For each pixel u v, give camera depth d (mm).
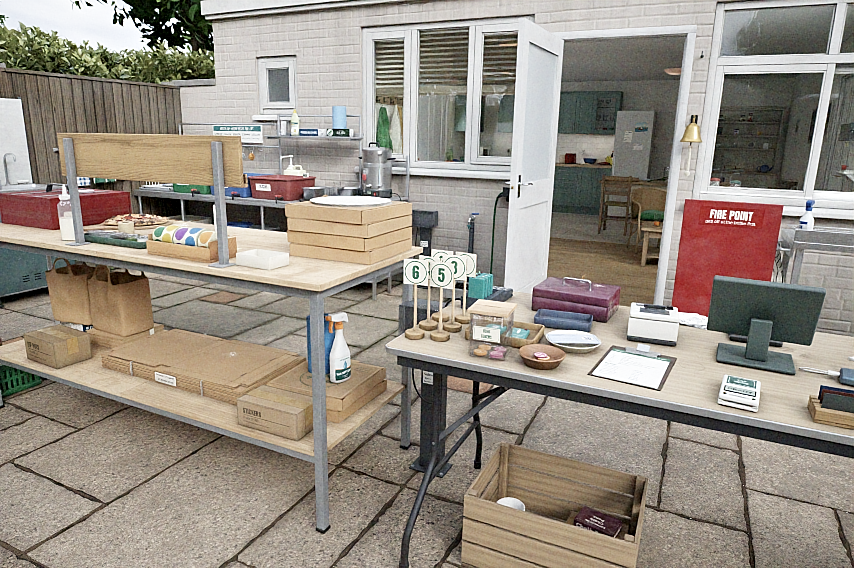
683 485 2234
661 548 1882
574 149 10850
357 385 2150
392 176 5159
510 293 2045
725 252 3003
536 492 2020
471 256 1716
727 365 1465
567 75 9616
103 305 2717
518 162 3757
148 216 2807
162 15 10614
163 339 2660
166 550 1826
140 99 5632
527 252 4228
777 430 1170
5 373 2926
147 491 2127
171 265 1924
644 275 5792
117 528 1922
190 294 4768
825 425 1156
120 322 2693
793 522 2021
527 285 4315
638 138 9709
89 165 2104
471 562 1767
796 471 2341
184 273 1955
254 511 2028
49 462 2296
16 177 4639
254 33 5479
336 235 1969
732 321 1529
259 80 5603
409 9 4760
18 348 2688
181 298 4647
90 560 1773
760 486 2234
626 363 1453
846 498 2163
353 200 2099
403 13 4788
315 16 5152
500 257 4873
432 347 1552
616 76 9585
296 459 2363
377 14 4890
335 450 2439
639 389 1312
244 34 5532
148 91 5698
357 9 4962
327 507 1919
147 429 2576
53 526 1921
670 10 3941
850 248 2709
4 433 2507
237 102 5743
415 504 1747
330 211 1947
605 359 1478
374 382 2251
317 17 5145
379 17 4886
